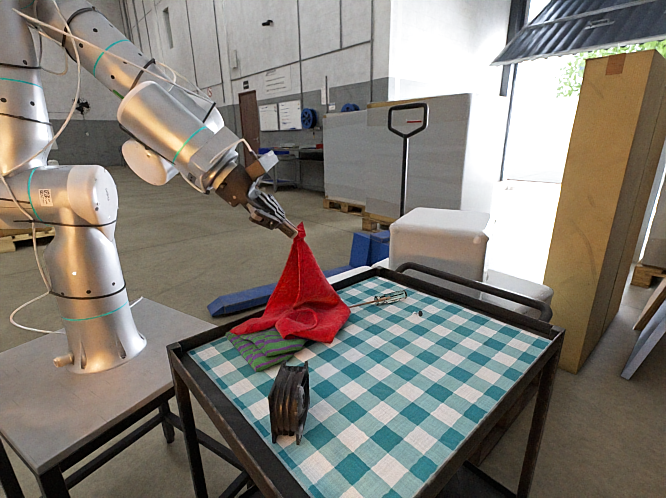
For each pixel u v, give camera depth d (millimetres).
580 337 1487
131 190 7450
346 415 515
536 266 2806
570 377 1523
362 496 399
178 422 1147
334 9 5554
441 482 411
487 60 6699
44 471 528
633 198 1515
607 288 1592
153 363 753
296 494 403
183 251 3326
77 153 13927
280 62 6894
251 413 520
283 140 7403
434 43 5519
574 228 1415
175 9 10002
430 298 880
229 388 575
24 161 631
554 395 1420
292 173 7421
